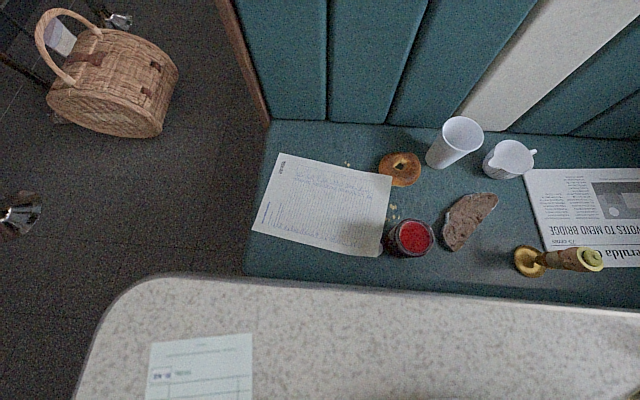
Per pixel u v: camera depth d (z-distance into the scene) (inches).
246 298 7.75
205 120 45.21
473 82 17.35
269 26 14.63
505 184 21.10
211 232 38.21
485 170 20.26
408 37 14.59
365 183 21.20
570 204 20.16
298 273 18.97
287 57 16.57
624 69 15.43
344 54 16.01
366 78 17.71
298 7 13.49
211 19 54.13
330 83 18.60
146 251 37.33
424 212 20.34
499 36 14.11
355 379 7.00
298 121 23.57
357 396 6.87
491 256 19.10
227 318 7.56
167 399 6.87
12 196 39.45
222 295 7.78
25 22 54.18
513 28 13.68
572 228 19.49
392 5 13.01
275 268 19.04
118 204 39.92
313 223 20.10
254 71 18.47
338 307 7.63
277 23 14.42
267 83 18.92
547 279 18.50
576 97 17.81
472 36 14.23
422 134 22.85
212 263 36.65
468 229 19.32
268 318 7.55
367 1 12.93
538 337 7.30
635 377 6.95
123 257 37.11
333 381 6.99
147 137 43.38
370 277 18.77
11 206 37.92
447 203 20.58
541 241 19.45
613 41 14.09
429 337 7.33
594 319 7.45
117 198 40.28
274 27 14.67
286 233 19.80
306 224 20.08
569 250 15.13
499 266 18.85
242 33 15.77
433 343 7.28
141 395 6.93
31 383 31.83
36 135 44.51
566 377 6.96
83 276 36.22
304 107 21.18
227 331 7.44
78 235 38.27
